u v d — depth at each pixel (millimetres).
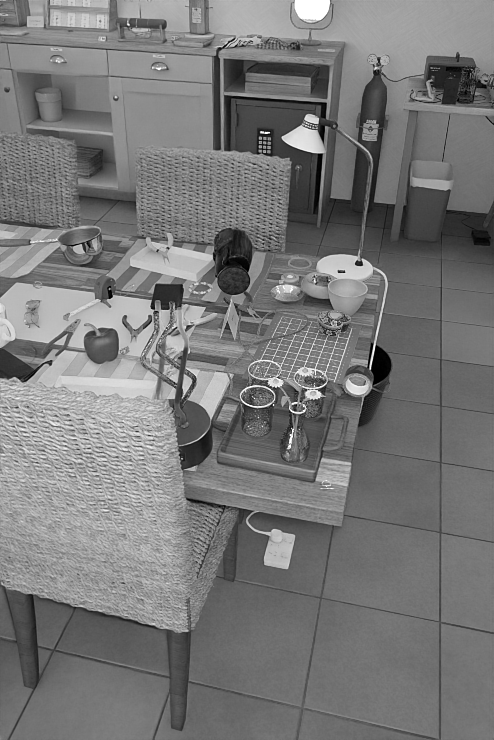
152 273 1941
